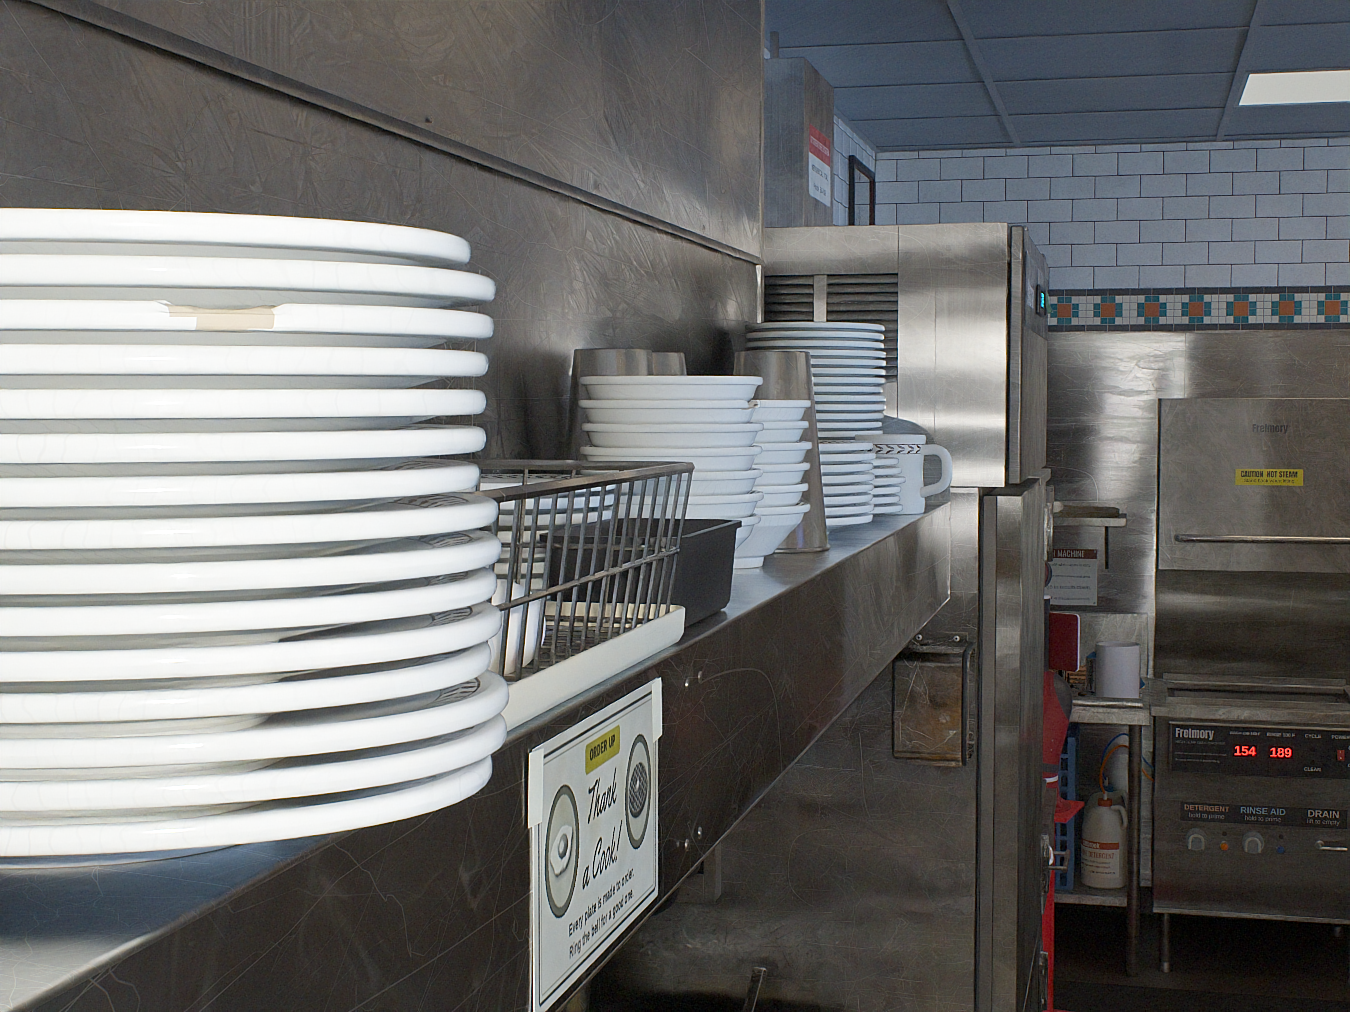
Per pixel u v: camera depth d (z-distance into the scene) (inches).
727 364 89.12
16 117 32.36
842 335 86.05
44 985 16.43
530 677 29.49
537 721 29.97
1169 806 231.17
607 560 33.81
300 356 18.89
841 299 97.96
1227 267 252.83
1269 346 252.09
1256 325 252.34
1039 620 117.47
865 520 70.83
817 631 56.12
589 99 65.82
